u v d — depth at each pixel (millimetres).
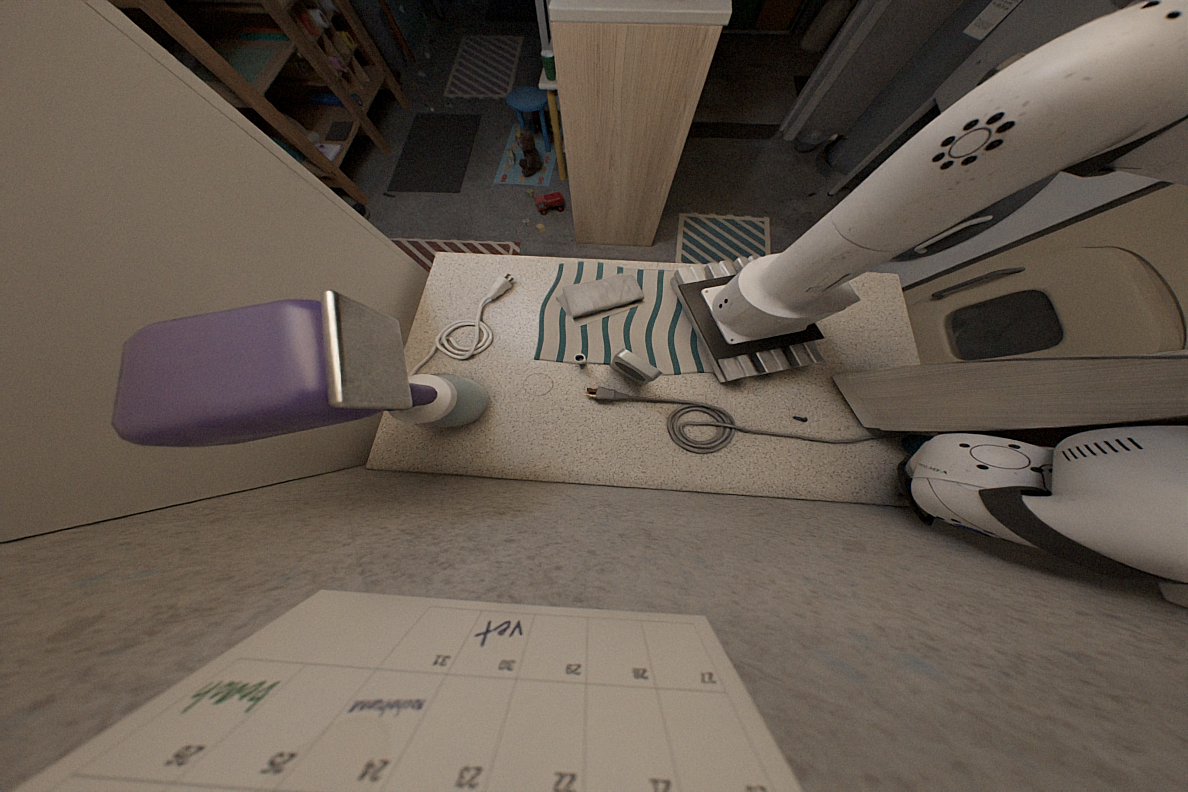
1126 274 567
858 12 1244
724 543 212
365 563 157
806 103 1551
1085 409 193
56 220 158
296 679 89
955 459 233
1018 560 214
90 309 171
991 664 114
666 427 377
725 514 279
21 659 91
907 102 1249
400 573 149
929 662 113
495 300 437
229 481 246
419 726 79
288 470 293
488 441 373
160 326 128
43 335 158
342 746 73
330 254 313
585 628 118
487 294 440
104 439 181
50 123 154
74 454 171
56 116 155
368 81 1626
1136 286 555
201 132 209
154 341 124
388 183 1667
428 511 238
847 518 290
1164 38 95
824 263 222
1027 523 175
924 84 1183
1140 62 98
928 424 289
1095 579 192
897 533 256
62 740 71
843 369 398
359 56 1784
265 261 255
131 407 115
